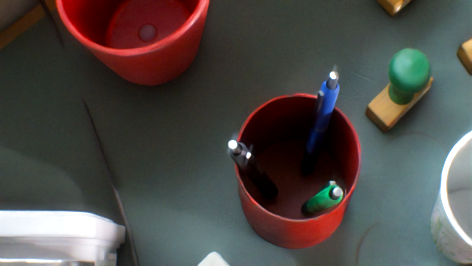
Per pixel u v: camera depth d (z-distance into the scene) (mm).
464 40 619
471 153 515
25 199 600
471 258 522
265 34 629
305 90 614
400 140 598
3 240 484
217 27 633
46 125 617
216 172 599
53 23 635
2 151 613
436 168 590
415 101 595
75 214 470
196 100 616
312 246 579
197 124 610
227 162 601
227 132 607
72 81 626
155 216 591
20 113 621
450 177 539
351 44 623
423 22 625
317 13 632
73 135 613
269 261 577
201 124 610
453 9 627
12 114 621
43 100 623
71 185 602
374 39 623
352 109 607
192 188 596
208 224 588
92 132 609
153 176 600
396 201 585
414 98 587
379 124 592
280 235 536
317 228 517
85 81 626
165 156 604
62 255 483
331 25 628
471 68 598
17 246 485
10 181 605
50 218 464
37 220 464
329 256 576
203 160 602
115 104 619
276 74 619
